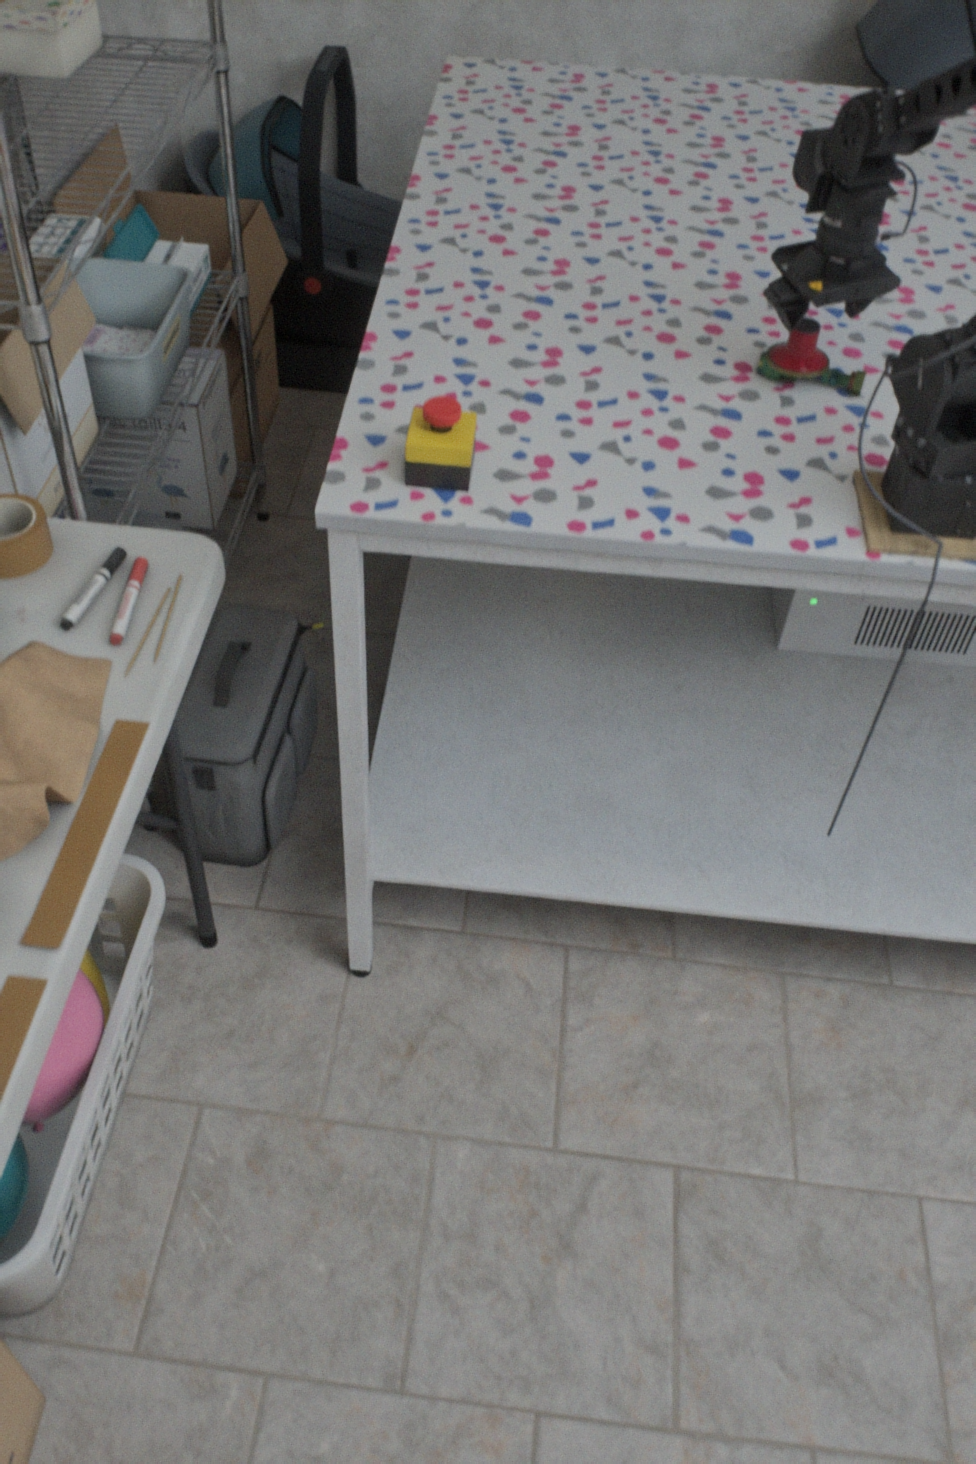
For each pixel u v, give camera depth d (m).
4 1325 1.590
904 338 1.553
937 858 1.860
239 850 2.047
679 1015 1.926
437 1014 1.913
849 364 1.507
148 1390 1.545
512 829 1.870
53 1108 1.559
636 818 1.892
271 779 1.992
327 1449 1.508
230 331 2.547
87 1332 1.588
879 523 1.282
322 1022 1.897
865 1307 1.641
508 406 1.424
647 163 1.879
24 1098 1.045
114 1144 1.759
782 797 1.931
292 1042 1.873
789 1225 1.712
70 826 1.204
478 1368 1.576
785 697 2.079
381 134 3.050
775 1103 1.833
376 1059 1.859
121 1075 1.767
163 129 1.813
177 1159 1.747
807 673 2.119
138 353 1.883
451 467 1.290
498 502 1.302
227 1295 1.626
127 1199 1.707
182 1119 1.787
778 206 1.794
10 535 1.499
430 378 1.458
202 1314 1.609
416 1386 1.560
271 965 1.962
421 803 1.899
